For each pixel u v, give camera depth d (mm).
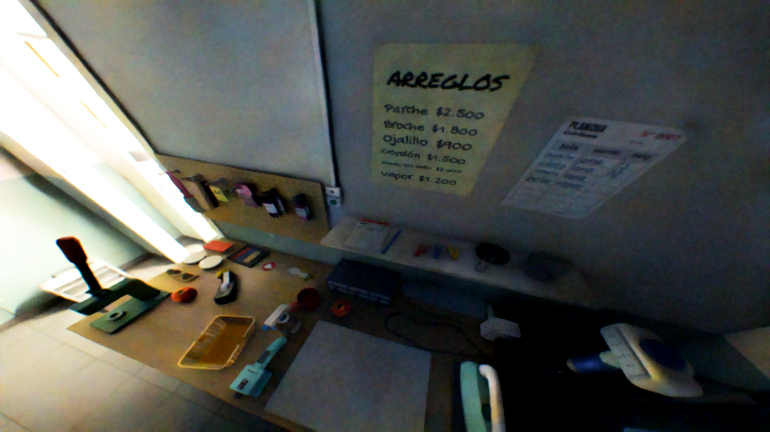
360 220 671
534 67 320
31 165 1178
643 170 375
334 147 527
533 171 430
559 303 737
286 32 377
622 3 257
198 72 482
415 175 517
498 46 313
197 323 736
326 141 508
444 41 327
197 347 671
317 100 452
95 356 1215
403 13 317
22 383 1091
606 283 605
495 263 542
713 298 538
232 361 621
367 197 622
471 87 358
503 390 628
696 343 670
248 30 392
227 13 381
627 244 495
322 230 793
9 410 1003
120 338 678
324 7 338
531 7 279
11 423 968
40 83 1065
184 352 656
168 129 649
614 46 284
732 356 594
